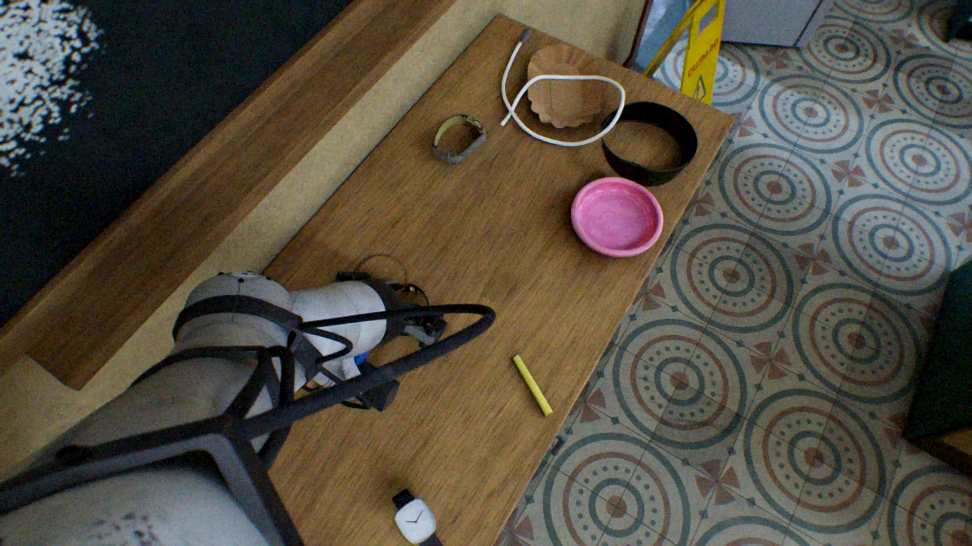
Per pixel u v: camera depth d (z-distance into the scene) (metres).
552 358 0.709
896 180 1.935
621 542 1.433
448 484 0.642
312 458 0.654
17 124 0.392
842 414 1.577
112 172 0.477
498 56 0.940
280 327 0.360
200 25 0.480
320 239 0.784
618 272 0.762
